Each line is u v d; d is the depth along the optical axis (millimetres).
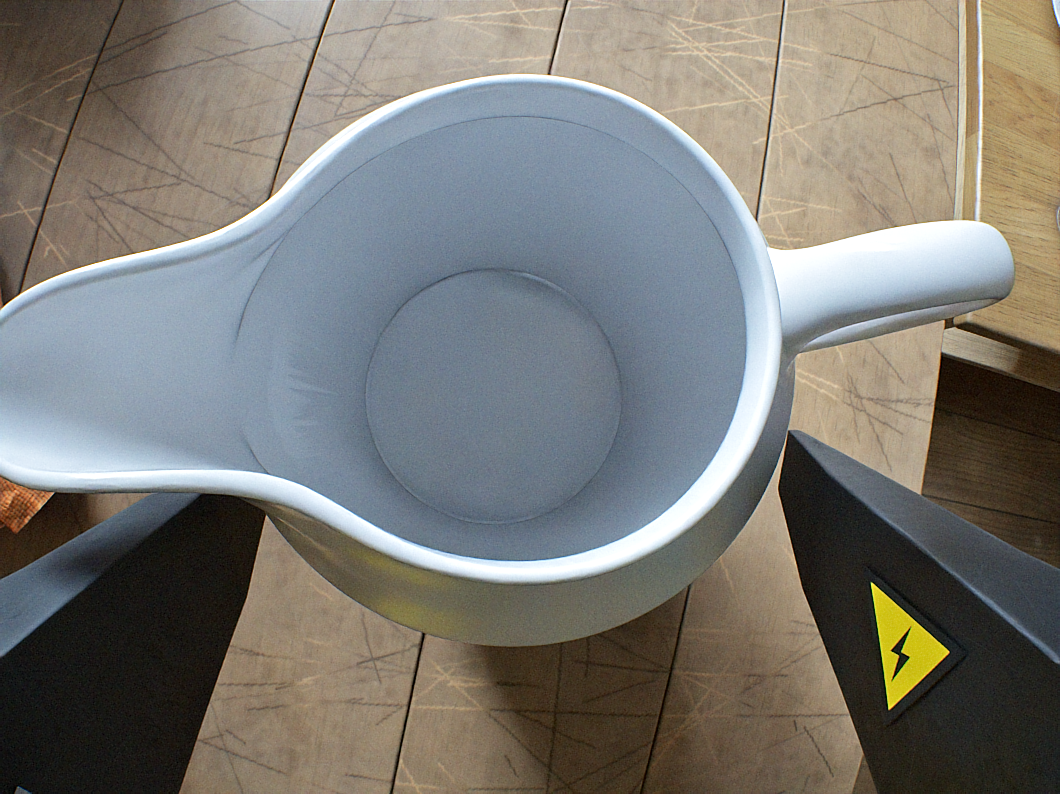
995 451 1066
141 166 169
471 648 168
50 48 169
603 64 183
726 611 175
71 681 57
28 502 137
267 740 162
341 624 166
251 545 94
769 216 184
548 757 168
